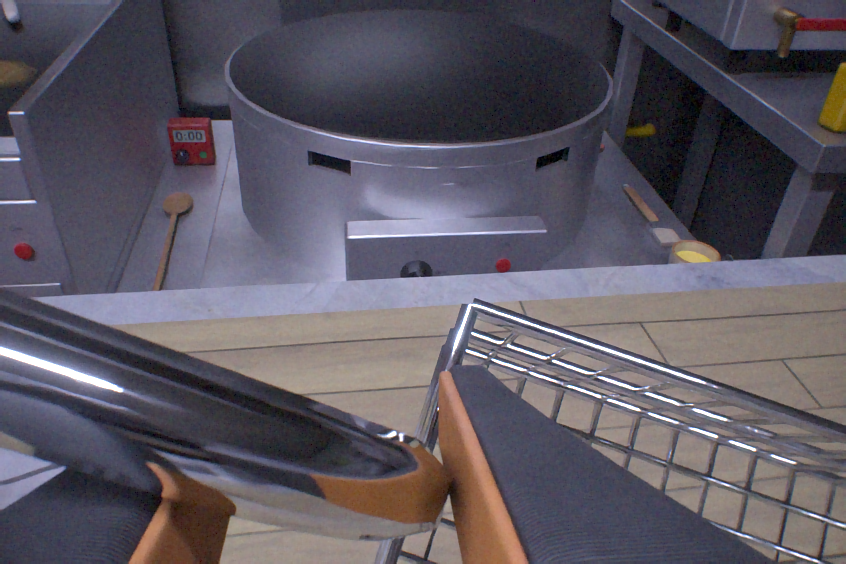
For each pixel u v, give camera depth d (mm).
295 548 370
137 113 1098
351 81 906
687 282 594
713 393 131
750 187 1502
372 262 870
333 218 911
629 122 1612
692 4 1076
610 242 1069
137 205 1079
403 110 861
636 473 421
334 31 1041
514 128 861
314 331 517
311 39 1024
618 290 579
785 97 963
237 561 363
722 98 1043
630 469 424
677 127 1636
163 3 1337
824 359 516
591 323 539
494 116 869
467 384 64
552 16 1447
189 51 1394
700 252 1046
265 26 1385
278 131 887
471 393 62
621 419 458
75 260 809
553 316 545
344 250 932
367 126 843
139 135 1105
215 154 1279
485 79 922
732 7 972
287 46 1017
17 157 717
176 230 1080
